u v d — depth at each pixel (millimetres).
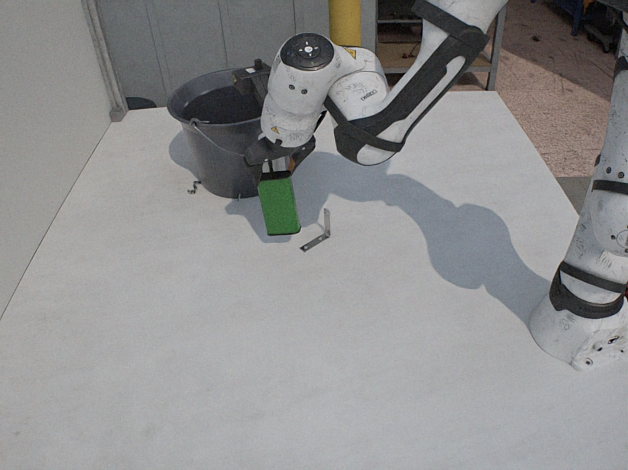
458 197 1147
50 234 1135
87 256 1067
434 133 1375
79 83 1331
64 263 1053
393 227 1080
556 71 3361
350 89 664
